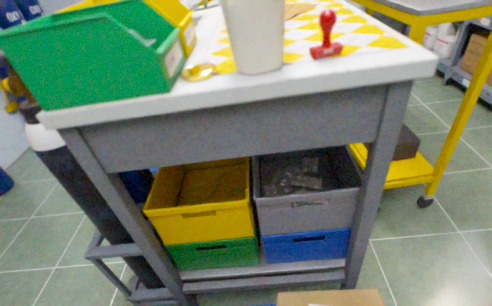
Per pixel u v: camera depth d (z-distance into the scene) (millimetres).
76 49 413
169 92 461
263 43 431
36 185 1970
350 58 461
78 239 1505
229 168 1129
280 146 547
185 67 555
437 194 1375
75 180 696
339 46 469
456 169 1484
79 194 728
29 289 1304
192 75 481
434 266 1102
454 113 1883
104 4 508
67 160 657
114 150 551
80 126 513
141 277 1036
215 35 720
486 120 1772
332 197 726
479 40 1857
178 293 966
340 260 937
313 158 1096
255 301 1103
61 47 410
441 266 1097
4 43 405
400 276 1092
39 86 451
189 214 964
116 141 536
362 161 1332
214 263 958
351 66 435
